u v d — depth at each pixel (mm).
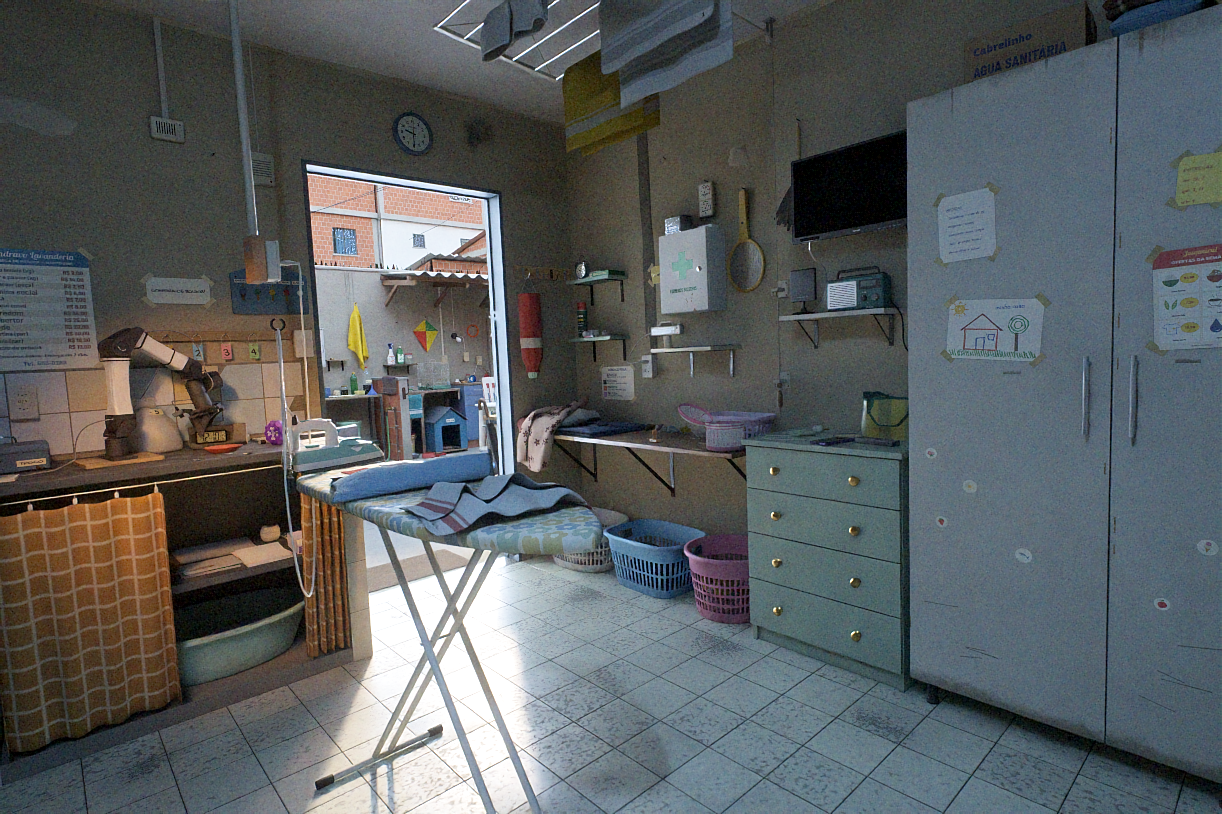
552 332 3780
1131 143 1546
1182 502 1533
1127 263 1571
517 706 2154
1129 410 1560
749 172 2877
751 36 2802
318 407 2899
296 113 2801
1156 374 1548
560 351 3823
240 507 2699
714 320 3094
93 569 1940
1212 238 1455
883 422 2326
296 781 1814
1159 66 1497
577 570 3456
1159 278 1528
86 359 2342
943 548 1954
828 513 2258
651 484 3513
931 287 1915
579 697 2193
